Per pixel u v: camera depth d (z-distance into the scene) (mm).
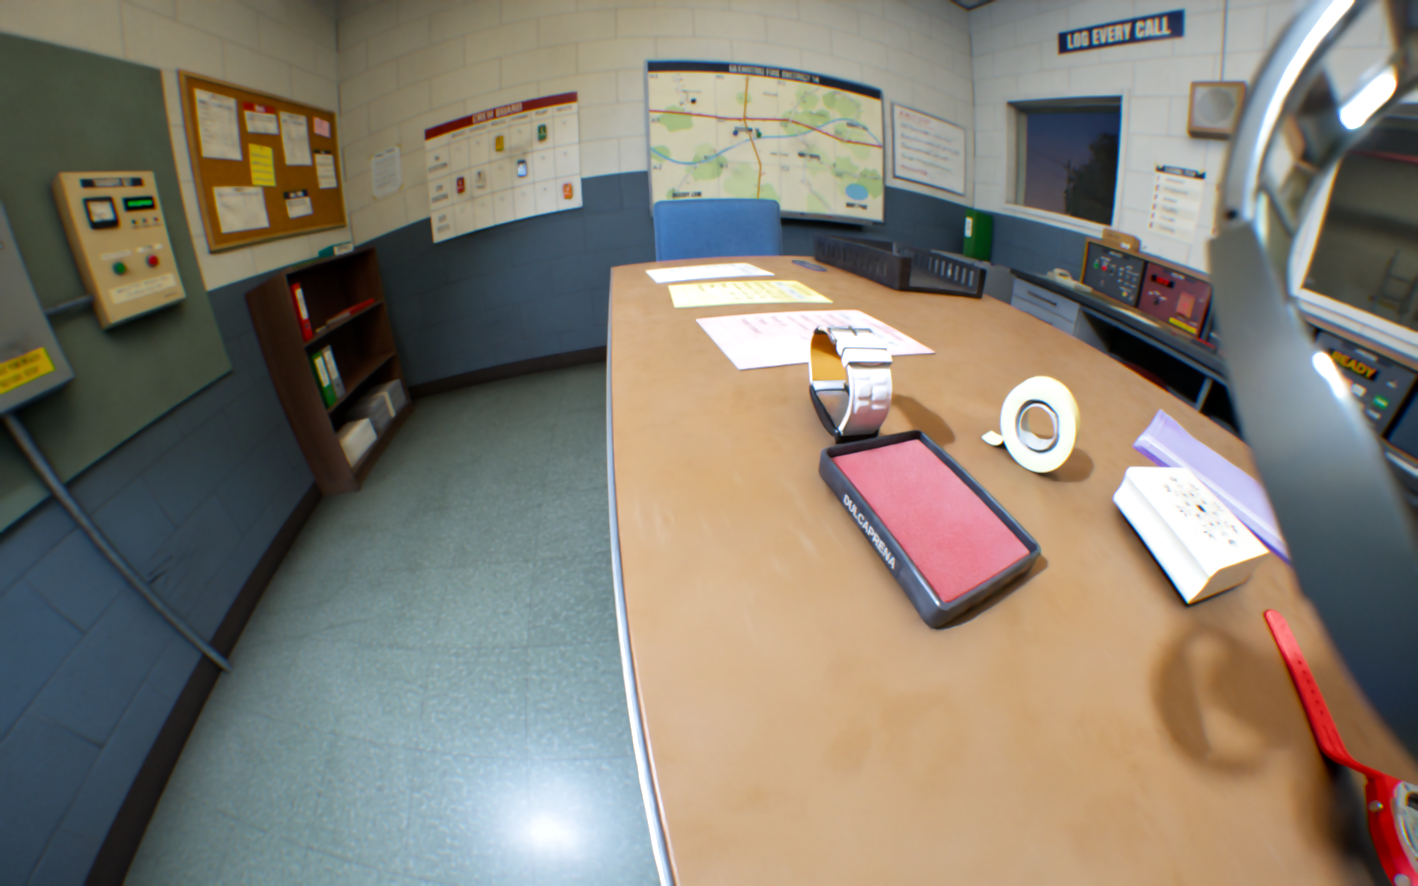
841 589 142
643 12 1275
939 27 1408
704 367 321
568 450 1597
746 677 115
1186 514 97
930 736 87
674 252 1170
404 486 1400
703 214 1137
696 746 95
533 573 1063
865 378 189
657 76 1527
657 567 156
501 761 588
